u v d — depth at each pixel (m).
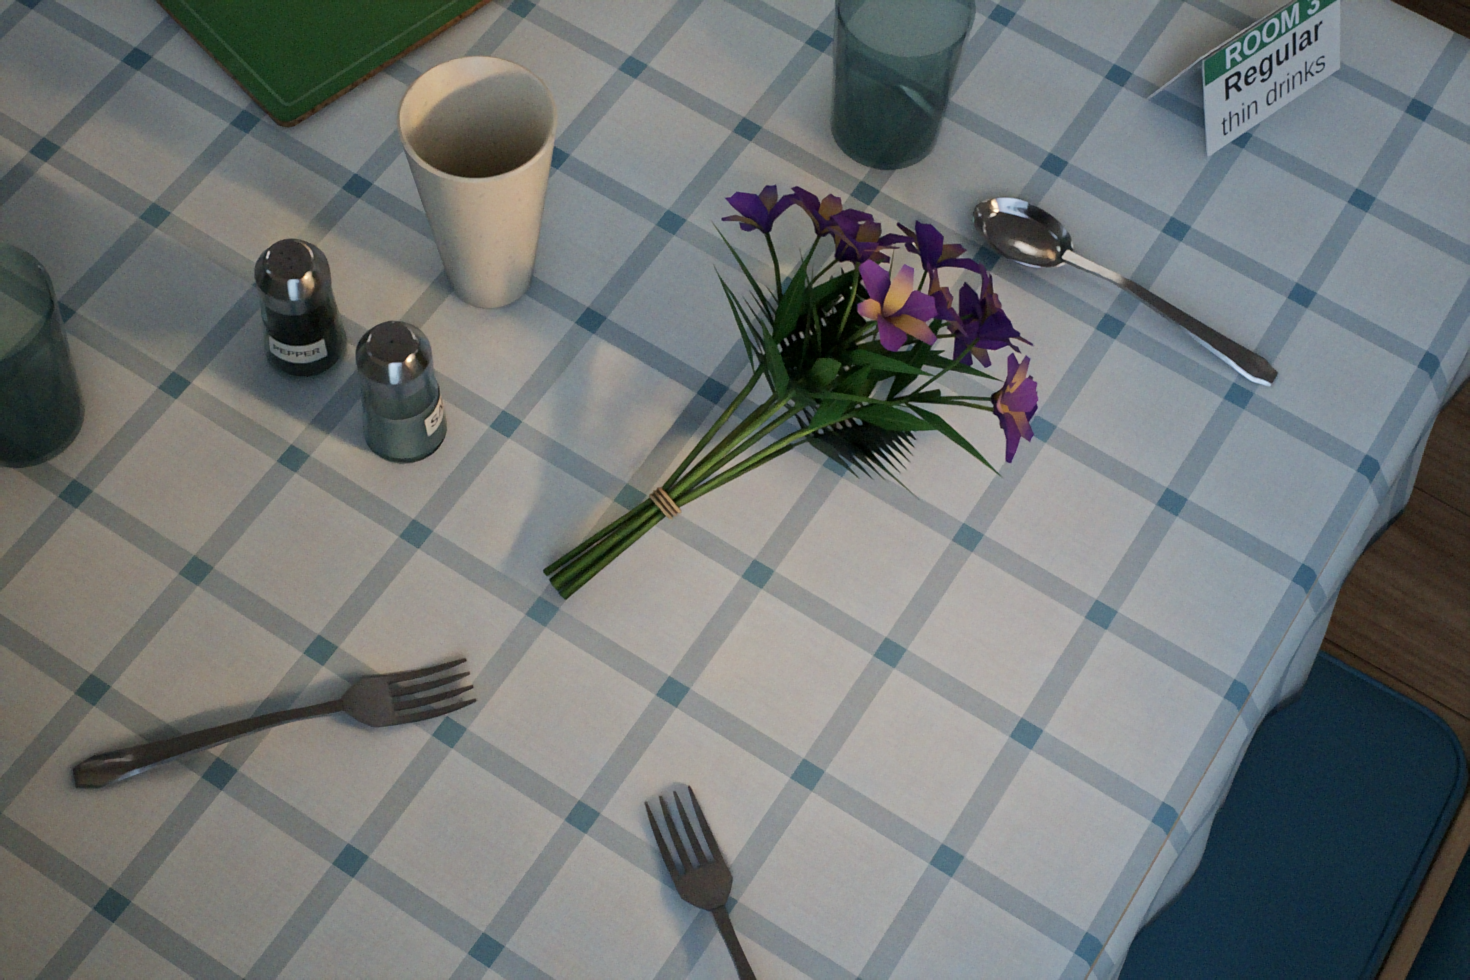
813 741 1.061
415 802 1.037
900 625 1.092
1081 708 1.075
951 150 1.232
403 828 1.031
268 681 1.063
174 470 1.115
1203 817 1.119
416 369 1.061
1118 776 1.059
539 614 1.086
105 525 1.098
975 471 1.136
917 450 1.140
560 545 1.105
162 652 1.067
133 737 1.046
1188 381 1.167
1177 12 1.287
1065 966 1.014
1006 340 1.092
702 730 1.061
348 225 1.190
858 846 1.037
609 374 1.153
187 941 1.001
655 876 1.025
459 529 1.106
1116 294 1.192
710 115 1.236
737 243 1.196
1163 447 1.147
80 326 1.152
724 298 1.179
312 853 1.023
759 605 1.094
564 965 1.004
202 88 1.229
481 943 1.007
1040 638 1.092
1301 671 1.225
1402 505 1.293
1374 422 1.161
